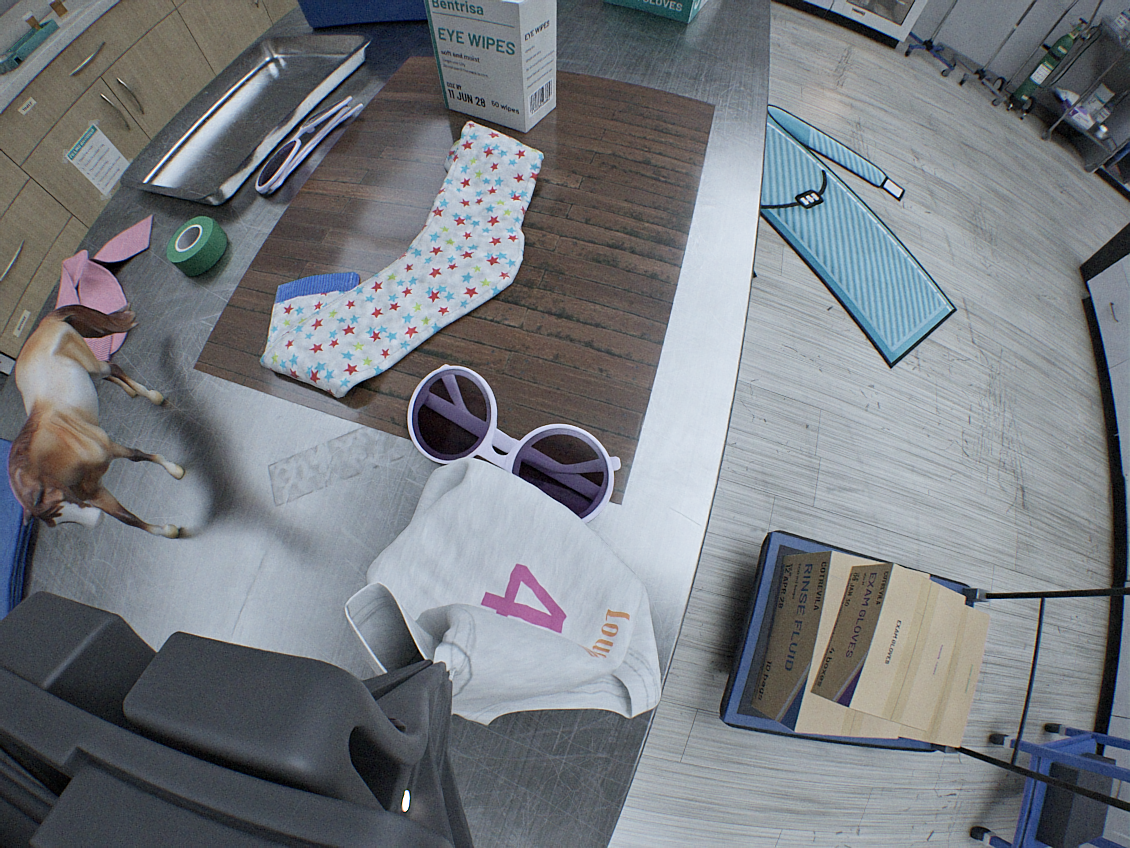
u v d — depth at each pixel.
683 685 1.071
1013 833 0.870
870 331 1.338
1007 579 1.120
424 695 0.092
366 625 0.157
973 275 1.441
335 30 0.455
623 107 0.390
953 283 1.422
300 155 0.369
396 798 0.052
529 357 0.314
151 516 0.282
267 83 0.422
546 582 0.258
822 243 1.429
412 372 0.311
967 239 1.496
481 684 0.152
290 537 0.281
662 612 0.272
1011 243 1.516
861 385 1.291
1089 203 1.708
